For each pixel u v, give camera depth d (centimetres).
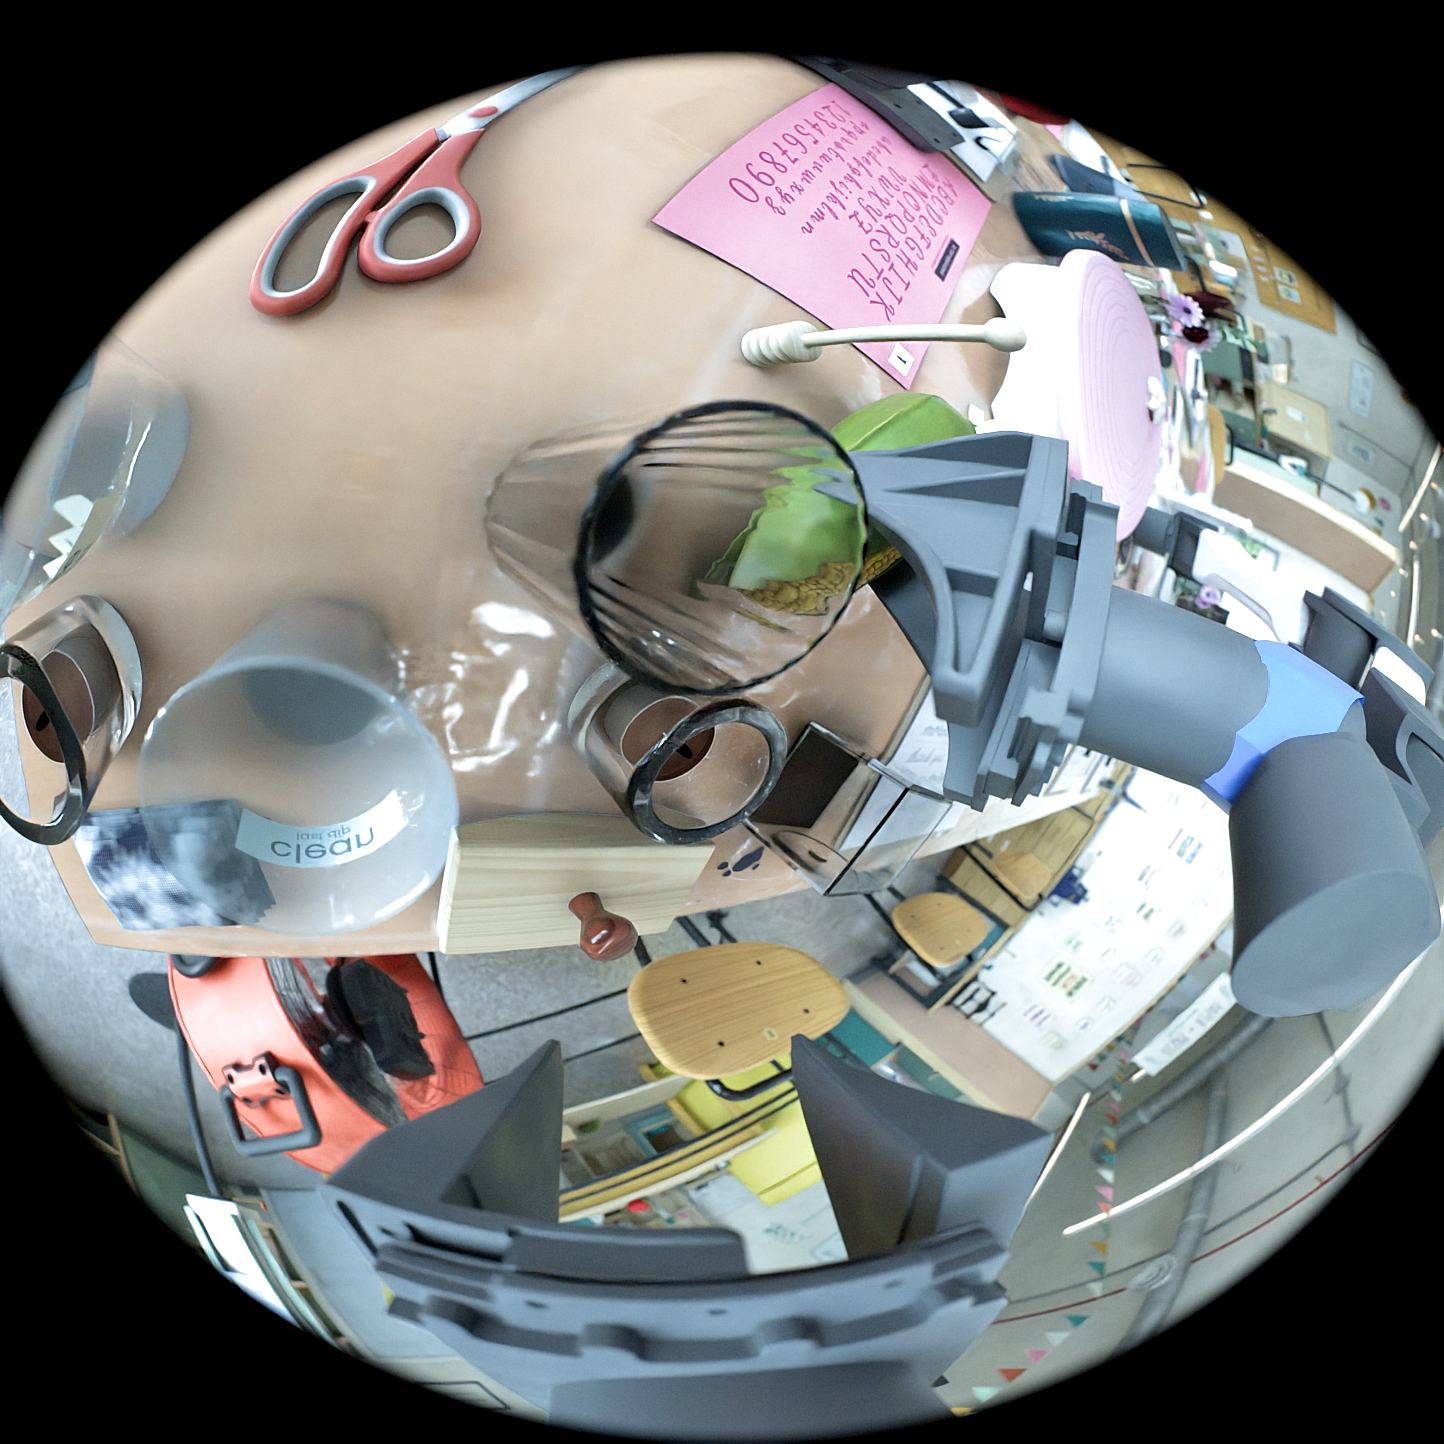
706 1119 235.9
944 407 15.4
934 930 112.7
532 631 17.3
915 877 321.9
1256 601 25.1
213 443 6.1
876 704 33.0
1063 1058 295.1
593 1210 116.9
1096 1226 142.5
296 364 6.4
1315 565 161.6
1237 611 226.1
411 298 7.1
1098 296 12.8
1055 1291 83.6
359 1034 52.7
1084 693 9.7
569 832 21.5
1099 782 151.3
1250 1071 164.5
